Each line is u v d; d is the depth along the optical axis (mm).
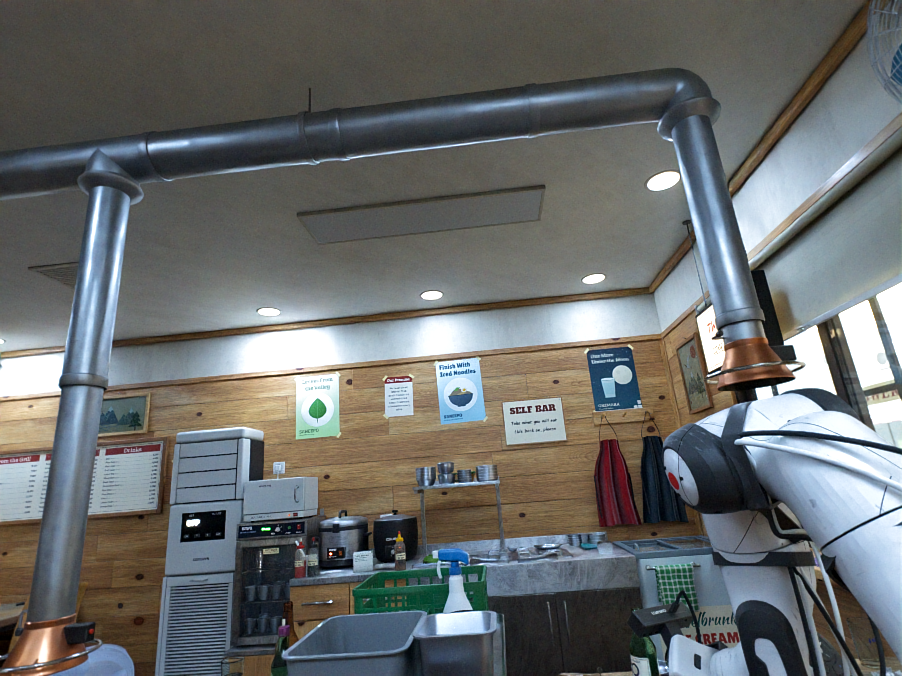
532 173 2226
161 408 3805
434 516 3421
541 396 3589
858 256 1666
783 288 2095
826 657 610
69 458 1334
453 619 1075
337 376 3758
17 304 3156
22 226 2322
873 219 1590
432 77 1662
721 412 585
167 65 1538
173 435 3738
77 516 1317
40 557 1261
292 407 3721
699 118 1450
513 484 3436
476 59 1605
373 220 2470
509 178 2249
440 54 1576
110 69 1537
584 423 3511
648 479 3322
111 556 3527
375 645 1191
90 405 1396
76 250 2569
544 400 3565
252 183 2141
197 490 3295
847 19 1566
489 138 1570
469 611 1182
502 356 3696
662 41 1593
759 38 1610
